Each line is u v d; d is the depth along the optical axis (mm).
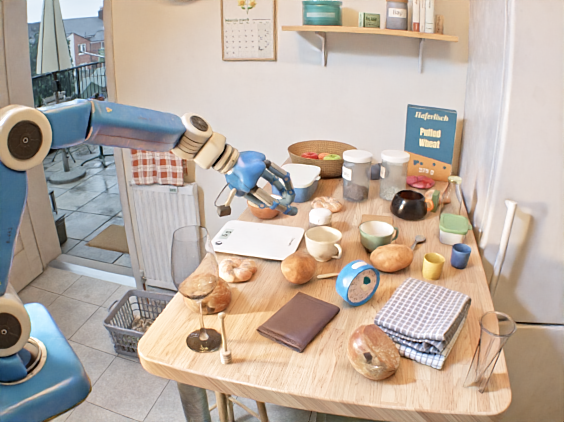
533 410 1262
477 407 598
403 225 1215
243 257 1062
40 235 2628
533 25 811
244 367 717
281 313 833
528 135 926
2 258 568
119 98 1926
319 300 873
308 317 819
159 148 776
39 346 699
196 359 733
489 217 1046
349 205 1347
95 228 3243
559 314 1089
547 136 910
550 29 799
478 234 1148
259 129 1814
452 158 1500
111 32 1779
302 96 1706
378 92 1618
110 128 667
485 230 1069
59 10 3601
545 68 844
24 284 2438
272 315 833
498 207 1024
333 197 1332
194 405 849
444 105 1564
